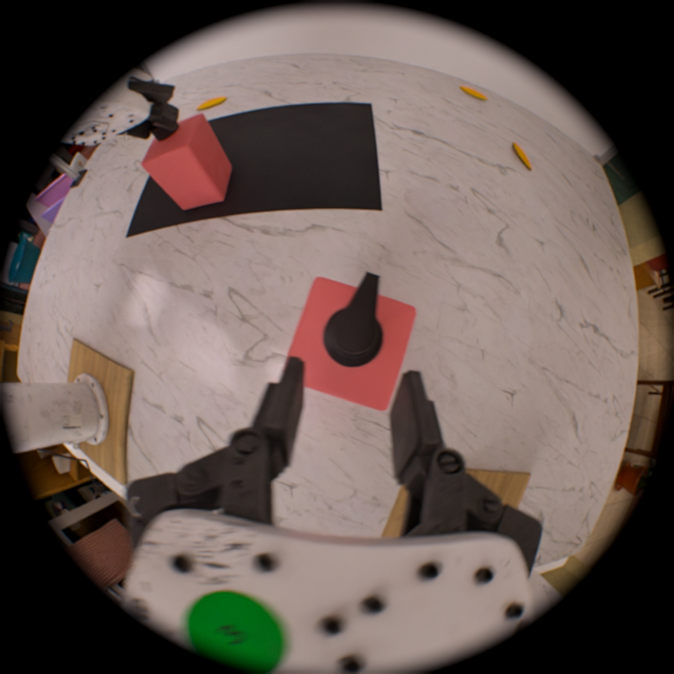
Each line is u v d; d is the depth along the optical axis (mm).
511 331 294
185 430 290
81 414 234
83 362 293
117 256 320
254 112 342
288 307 302
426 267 304
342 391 167
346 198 313
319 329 168
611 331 288
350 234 310
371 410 289
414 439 78
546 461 272
